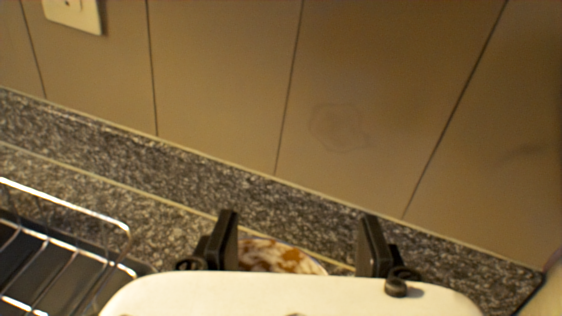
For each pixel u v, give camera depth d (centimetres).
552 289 52.1
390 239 57.3
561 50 38.7
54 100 63.7
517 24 38.6
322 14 43.5
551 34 38.2
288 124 53.0
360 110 48.6
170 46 51.6
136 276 55.3
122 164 65.4
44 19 55.2
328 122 51.0
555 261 53.8
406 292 12.5
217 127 56.9
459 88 43.7
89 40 54.9
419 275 16.3
